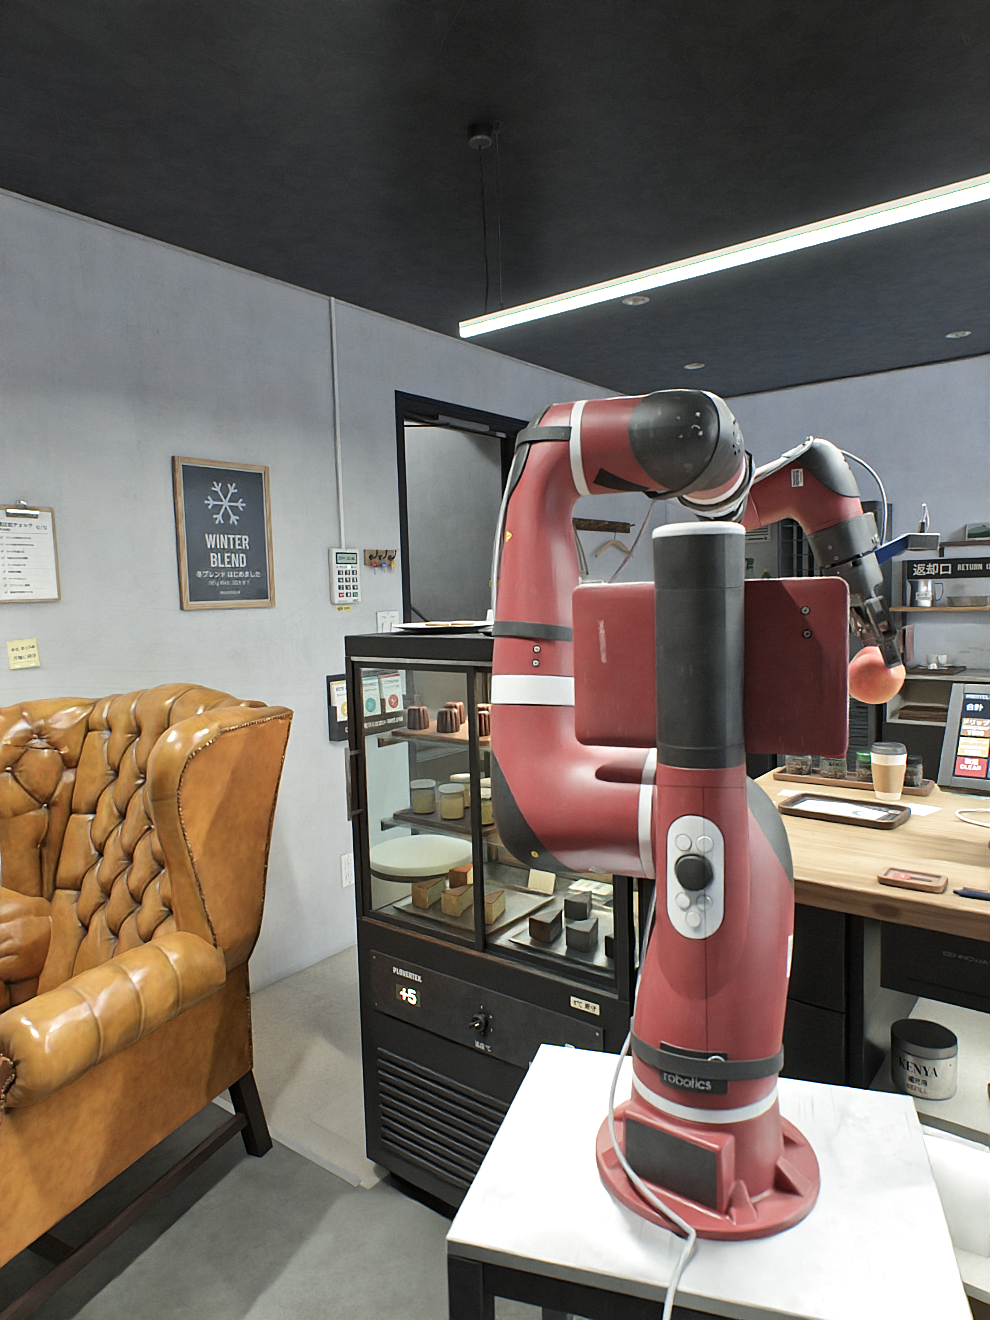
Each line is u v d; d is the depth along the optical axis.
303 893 3.031
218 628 2.728
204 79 1.749
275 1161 2.007
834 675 0.758
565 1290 0.704
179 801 1.722
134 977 1.584
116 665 2.463
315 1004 2.771
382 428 3.278
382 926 1.825
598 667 0.835
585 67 1.745
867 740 4.268
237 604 2.759
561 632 0.906
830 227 1.512
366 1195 1.885
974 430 4.148
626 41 1.666
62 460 2.327
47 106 1.829
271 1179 1.946
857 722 4.293
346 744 3.174
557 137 2.014
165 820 1.725
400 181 2.208
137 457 2.497
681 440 0.867
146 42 1.628
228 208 2.333
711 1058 0.746
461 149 2.056
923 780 1.758
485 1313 0.734
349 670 1.823
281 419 2.902
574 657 0.848
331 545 3.092
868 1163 0.810
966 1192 1.247
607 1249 0.714
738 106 1.904
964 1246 1.256
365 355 3.199
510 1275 0.718
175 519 2.596
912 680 4.054
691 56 1.719
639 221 2.491
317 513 3.036
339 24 1.592
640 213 2.438
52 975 2.049
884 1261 0.693
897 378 4.339
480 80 1.780
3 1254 1.415
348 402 3.138
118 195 2.240
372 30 1.612
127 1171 1.987
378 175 2.172
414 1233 1.770
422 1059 1.781
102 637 2.429
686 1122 0.756
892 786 1.650
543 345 3.736
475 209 2.382
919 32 1.664
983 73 1.806
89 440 2.384
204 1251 1.737
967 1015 1.481
